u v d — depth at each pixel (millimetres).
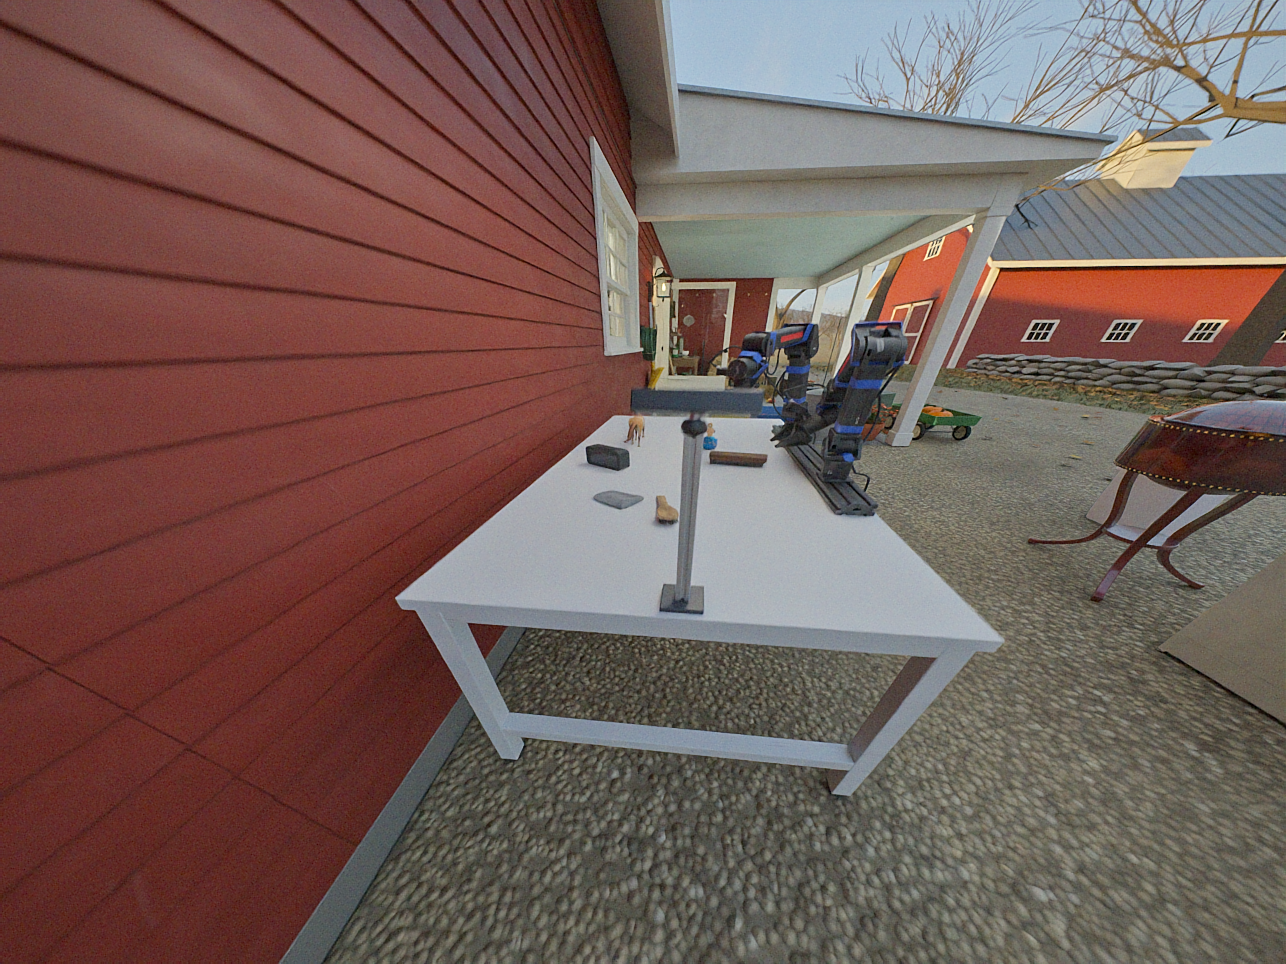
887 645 506
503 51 950
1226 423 1167
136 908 392
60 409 324
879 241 4087
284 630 521
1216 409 1213
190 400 407
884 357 724
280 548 503
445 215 776
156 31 365
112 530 356
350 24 554
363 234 594
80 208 327
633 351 2823
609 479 1004
